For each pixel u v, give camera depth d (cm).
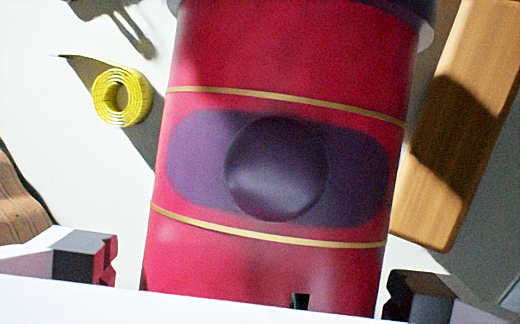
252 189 8.0
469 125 24.3
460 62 24.1
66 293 5.5
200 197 9.1
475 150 24.3
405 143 28.7
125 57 34.6
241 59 8.8
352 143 8.9
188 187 9.3
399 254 29.7
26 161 39.1
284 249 8.7
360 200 9.2
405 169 25.7
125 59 34.6
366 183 9.2
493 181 27.3
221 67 9.0
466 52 23.9
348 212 9.1
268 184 7.9
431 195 25.4
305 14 8.6
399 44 9.4
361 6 8.8
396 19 9.2
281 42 8.6
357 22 8.8
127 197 36.1
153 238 10.1
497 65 23.5
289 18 8.6
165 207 9.8
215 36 9.1
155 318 5.2
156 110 34.3
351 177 9.0
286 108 8.6
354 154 9.0
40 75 37.4
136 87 32.8
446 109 24.6
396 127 9.8
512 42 23.2
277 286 8.7
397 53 9.4
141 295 5.8
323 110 8.7
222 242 8.9
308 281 8.8
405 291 9.8
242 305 6.0
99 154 36.5
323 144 8.3
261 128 8.1
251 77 8.7
